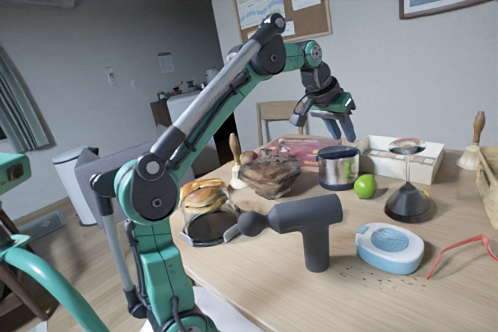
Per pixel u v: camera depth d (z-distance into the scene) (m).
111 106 2.984
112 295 1.292
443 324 0.274
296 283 0.390
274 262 0.444
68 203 2.675
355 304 0.330
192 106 0.219
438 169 0.633
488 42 0.900
